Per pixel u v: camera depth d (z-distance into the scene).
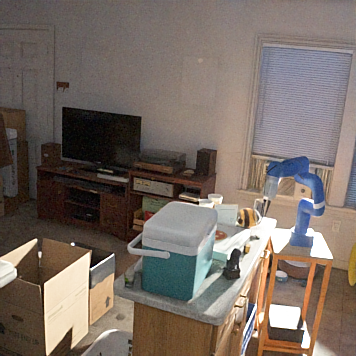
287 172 2.270
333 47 3.646
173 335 1.718
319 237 2.739
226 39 3.992
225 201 4.383
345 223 3.965
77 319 2.716
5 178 4.767
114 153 4.473
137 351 1.812
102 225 4.412
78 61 4.661
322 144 3.902
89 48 4.571
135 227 4.311
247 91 4.033
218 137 4.251
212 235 1.859
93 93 4.682
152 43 4.284
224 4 3.921
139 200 4.440
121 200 4.246
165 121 4.431
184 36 4.140
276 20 3.779
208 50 4.083
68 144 4.673
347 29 3.571
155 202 4.339
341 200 3.921
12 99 5.151
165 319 1.714
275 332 2.687
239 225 2.522
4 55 5.053
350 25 3.554
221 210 2.444
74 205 4.760
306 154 3.982
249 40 3.913
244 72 4.002
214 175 4.163
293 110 3.938
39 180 4.597
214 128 4.245
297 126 3.952
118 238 4.383
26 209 4.999
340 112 3.778
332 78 3.734
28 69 4.956
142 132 4.563
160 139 4.501
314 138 3.918
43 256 2.887
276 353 2.803
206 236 1.739
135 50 4.372
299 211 2.567
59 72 4.789
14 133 4.739
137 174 4.103
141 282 1.810
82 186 4.467
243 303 1.930
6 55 5.042
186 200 4.035
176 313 1.663
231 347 2.050
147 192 4.183
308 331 3.063
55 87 4.857
